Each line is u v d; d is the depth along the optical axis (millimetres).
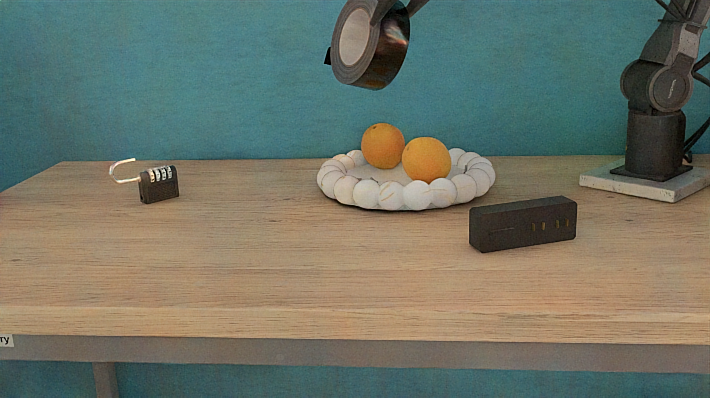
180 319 708
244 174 1181
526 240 822
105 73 1277
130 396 1462
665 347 705
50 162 1335
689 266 754
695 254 784
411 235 875
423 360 736
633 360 713
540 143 1234
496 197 1009
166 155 1309
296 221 942
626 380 1341
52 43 1271
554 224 828
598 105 1206
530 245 826
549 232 829
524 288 717
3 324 730
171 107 1282
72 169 1257
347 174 1072
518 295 702
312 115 1260
